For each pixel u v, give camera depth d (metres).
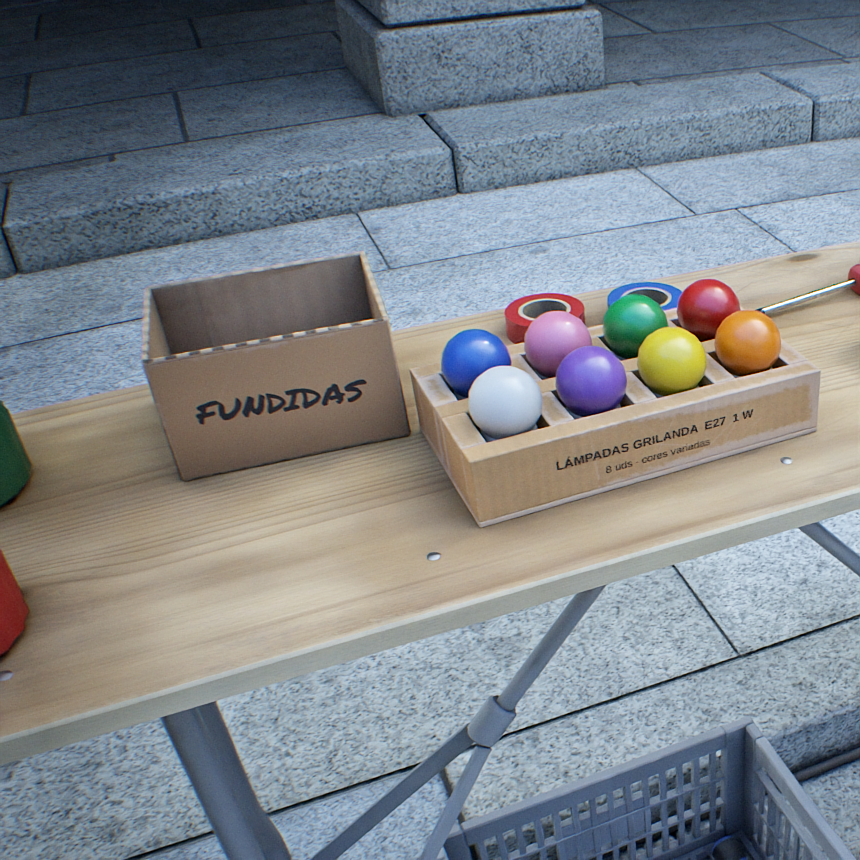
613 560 0.640
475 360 0.678
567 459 0.663
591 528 0.662
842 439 0.748
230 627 0.585
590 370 0.662
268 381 0.676
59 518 0.659
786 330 0.876
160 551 0.636
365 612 0.597
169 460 0.712
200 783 0.736
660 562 0.656
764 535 0.685
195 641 0.575
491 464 0.638
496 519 0.662
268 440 0.699
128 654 0.566
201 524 0.657
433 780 1.387
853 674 1.556
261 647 0.573
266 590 0.610
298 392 0.688
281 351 0.668
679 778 1.315
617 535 0.658
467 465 0.637
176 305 0.734
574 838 1.285
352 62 3.478
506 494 0.656
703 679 1.542
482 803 1.359
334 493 0.686
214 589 0.610
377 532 0.655
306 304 0.772
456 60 3.169
